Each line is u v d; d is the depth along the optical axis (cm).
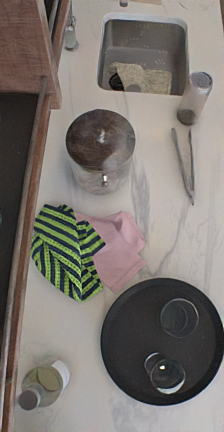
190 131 94.6
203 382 75.3
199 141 95.0
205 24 108.7
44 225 84.3
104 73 121.8
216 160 93.3
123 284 82.9
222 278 83.9
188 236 87.0
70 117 96.7
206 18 109.6
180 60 118.7
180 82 117.1
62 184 90.6
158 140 94.8
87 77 100.9
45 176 91.2
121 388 74.0
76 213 87.1
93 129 75.8
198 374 76.7
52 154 93.2
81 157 74.4
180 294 82.2
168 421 73.8
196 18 109.4
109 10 109.8
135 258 84.2
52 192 89.9
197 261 85.1
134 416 74.2
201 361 77.6
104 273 83.5
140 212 88.7
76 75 101.1
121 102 98.4
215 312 79.5
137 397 73.8
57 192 90.0
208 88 80.1
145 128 95.9
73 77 100.9
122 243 84.2
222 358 76.0
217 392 75.8
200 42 106.1
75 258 81.4
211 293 82.8
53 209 86.4
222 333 77.9
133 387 75.8
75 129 76.2
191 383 76.0
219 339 78.3
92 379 76.6
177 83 121.0
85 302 81.9
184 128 96.1
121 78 115.6
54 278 81.0
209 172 92.2
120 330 79.6
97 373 77.0
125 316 80.6
